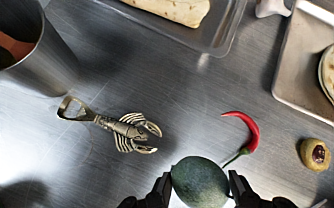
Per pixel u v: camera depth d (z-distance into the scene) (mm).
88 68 288
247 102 320
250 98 323
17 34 241
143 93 293
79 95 277
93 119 269
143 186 264
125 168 265
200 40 330
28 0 186
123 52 303
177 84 306
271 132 315
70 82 260
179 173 156
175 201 266
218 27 342
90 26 303
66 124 265
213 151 291
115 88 288
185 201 149
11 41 203
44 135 257
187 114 298
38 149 252
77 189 250
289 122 325
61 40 220
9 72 167
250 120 300
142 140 270
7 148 247
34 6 191
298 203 296
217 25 343
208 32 337
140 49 309
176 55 317
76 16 303
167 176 161
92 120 268
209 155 289
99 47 298
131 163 268
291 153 313
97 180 256
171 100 298
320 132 331
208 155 289
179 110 297
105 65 293
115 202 254
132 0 294
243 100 319
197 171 147
